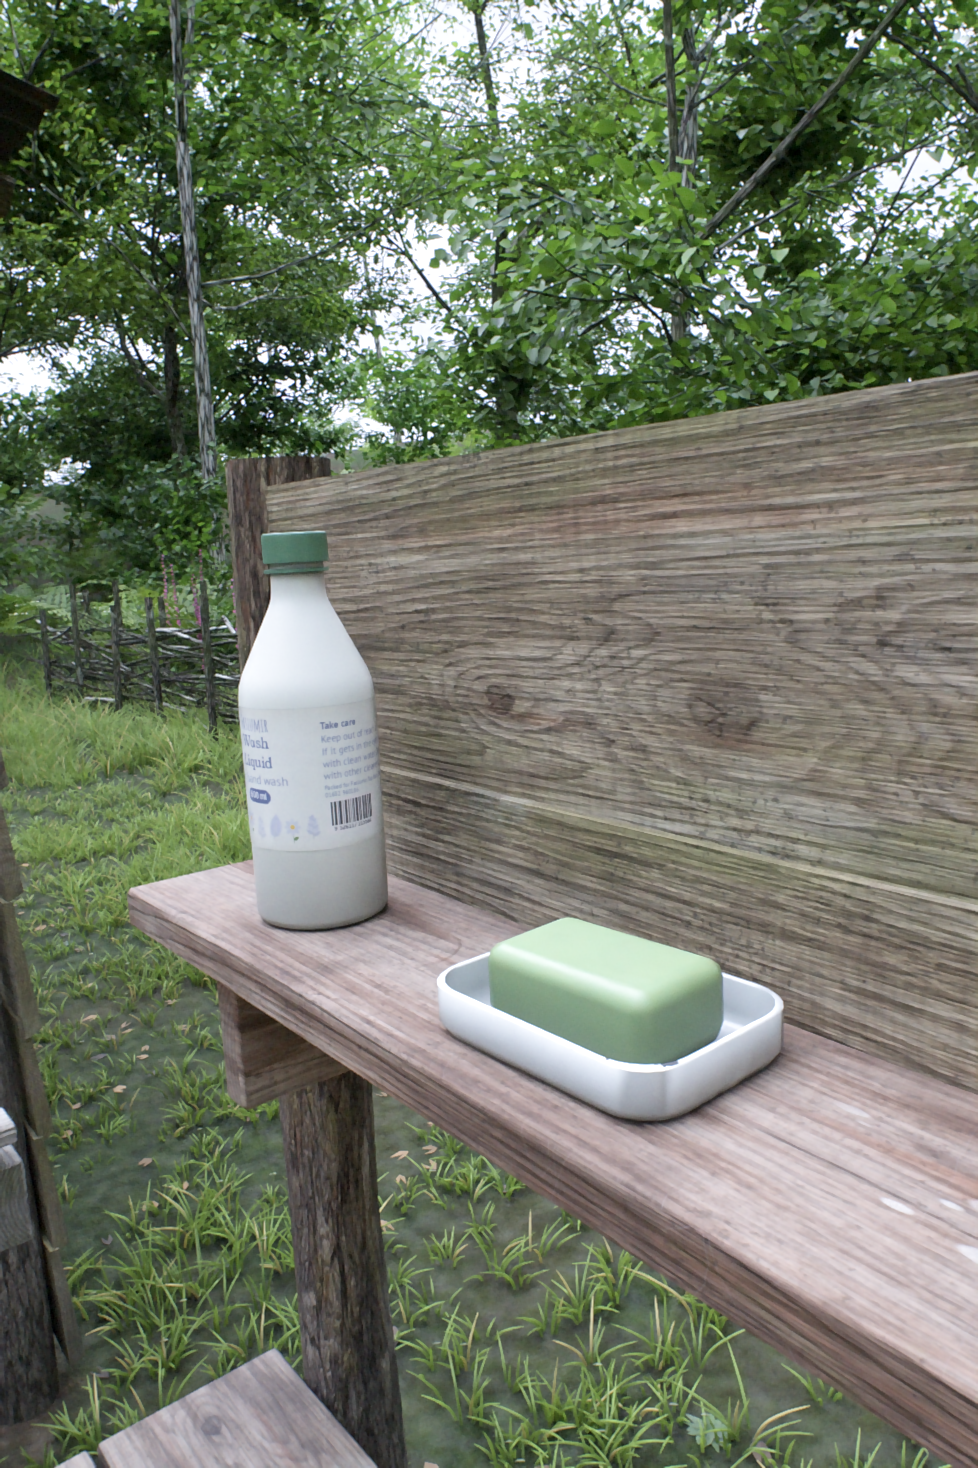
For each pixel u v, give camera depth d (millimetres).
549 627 517
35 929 4106
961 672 359
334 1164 799
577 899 528
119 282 15128
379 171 20103
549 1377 1774
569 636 507
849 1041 416
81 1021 3222
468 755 589
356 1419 834
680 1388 1706
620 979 389
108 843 5334
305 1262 820
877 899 394
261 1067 603
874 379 8276
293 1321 1924
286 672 542
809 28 11157
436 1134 2524
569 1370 1787
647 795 486
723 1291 302
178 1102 2736
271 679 543
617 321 22484
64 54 15802
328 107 13787
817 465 387
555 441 490
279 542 545
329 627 555
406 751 638
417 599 600
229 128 16880
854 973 408
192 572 10790
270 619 555
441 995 431
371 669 652
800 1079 387
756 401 8959
